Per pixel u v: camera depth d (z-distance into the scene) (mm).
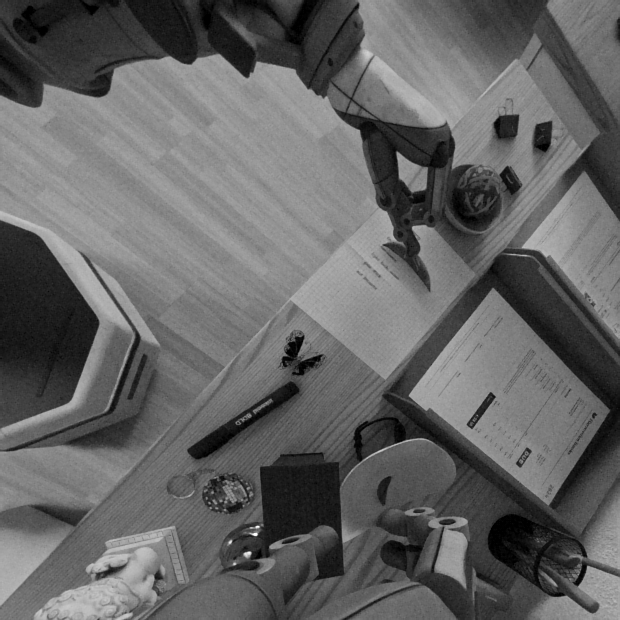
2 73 288
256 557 296
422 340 388
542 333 442
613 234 472
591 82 426
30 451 814
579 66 420
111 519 298
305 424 349
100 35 221
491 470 367
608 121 448
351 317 358
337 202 1021
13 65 290
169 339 896
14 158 770
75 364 634
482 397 414
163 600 59
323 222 1011
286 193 971
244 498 331
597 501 421
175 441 310
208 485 318
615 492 463
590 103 443
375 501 330
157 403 897
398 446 290
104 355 658
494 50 1168
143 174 854
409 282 378
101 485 867
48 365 620
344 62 230
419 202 329
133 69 833
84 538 292
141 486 304
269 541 205
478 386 411
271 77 938
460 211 373
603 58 427
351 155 1026
